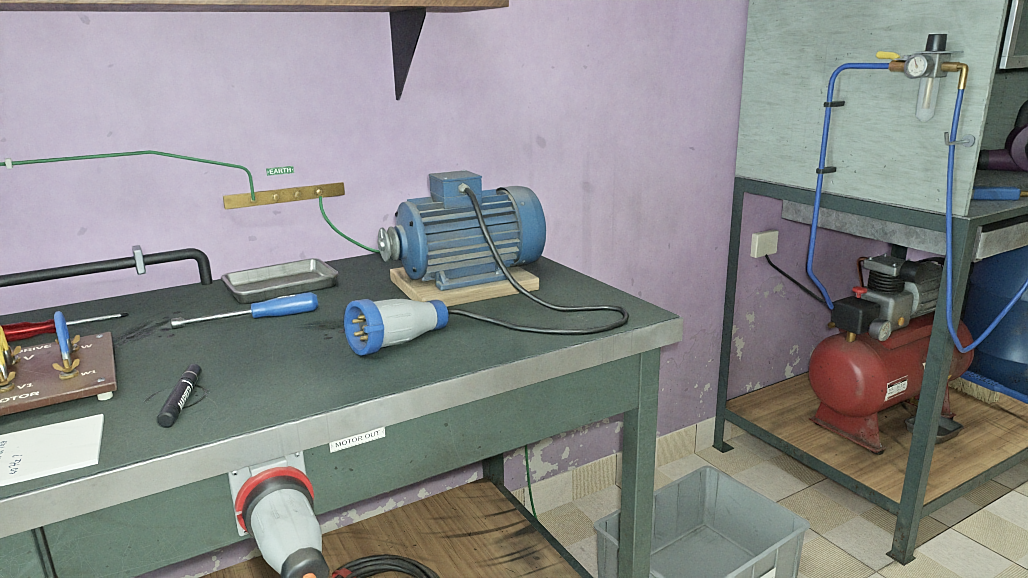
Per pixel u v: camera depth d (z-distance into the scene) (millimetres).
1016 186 1680
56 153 1129
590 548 1753
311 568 680
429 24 1380
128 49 1140
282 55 1260
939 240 1530
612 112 1659
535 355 947
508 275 1097
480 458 973
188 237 1262
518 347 969
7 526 670
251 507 760
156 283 1256
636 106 1690
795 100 1699
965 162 1387
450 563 1415
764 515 1661
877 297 1808
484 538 1485
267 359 950
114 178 1179
